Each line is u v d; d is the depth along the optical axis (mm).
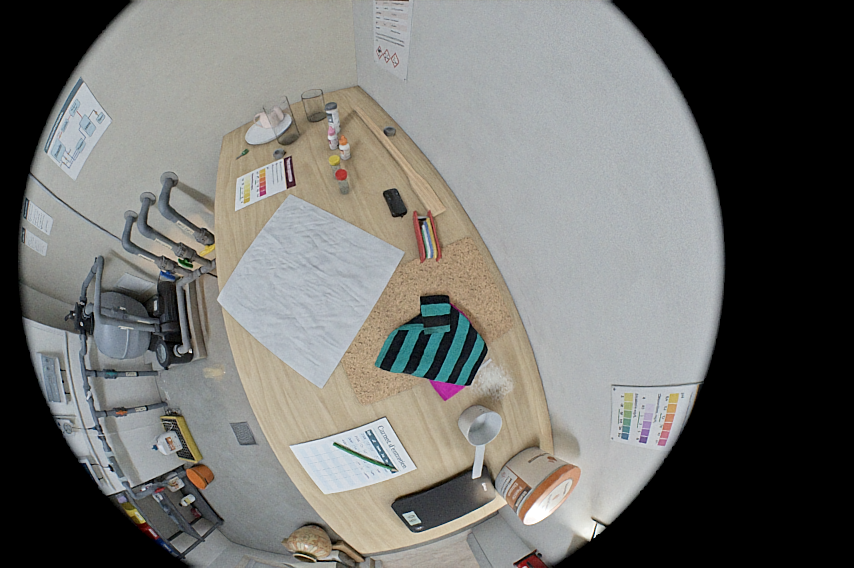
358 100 586
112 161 273
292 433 285
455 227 414
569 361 222
